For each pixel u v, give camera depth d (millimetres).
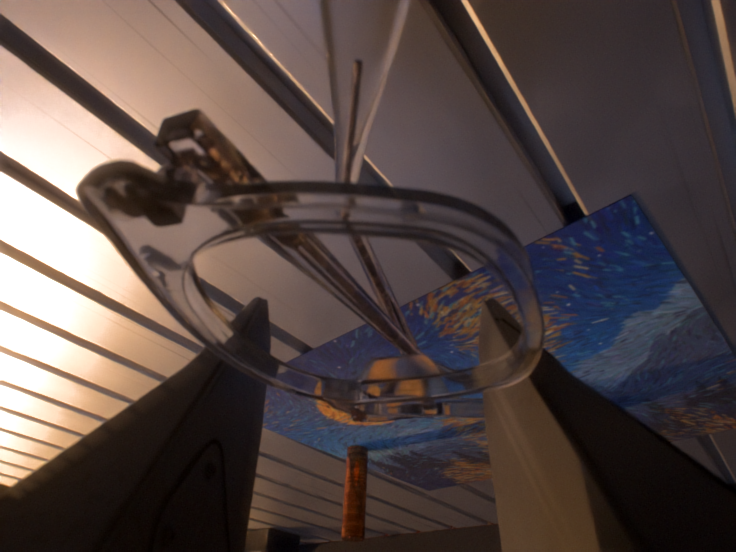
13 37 153
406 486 521
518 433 78
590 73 149
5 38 151
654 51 143
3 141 180
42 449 472
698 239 204
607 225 199
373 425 379
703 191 183
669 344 268
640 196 187
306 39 145
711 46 152
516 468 79
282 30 143
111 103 176
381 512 606
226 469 77
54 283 250
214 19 148
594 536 53
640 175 179
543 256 215
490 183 185
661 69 147
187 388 69
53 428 423
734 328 254
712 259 213
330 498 563
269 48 148
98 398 365
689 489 52
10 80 160
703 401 322
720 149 182
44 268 245
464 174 183
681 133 164
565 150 172
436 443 404
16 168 195
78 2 139
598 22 137
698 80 161
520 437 77
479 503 552
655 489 52
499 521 88
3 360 323
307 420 377
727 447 387
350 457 410
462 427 374
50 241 224
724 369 287
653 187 183
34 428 425
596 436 60
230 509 79
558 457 63
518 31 140
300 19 141
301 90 171
